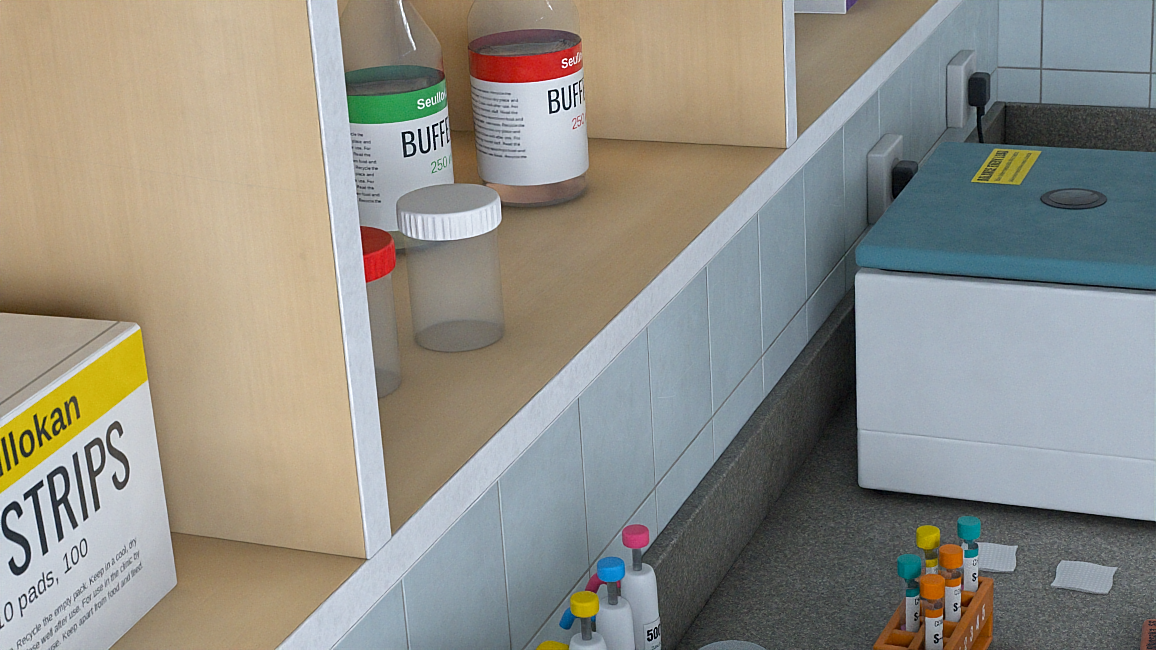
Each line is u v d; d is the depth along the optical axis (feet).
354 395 2.410
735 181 3.774
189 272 2.430
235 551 2.522
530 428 2.900
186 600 2.414
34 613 2.164
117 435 2.298
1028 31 9.810
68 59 2.387
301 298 2.383
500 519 4.911
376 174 3.448
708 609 6.200
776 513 6.759
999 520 6.621
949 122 8.977
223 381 2.467
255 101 2.313
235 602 2.402
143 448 2.354
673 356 5.949
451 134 4.173
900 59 4.698
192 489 2.544
